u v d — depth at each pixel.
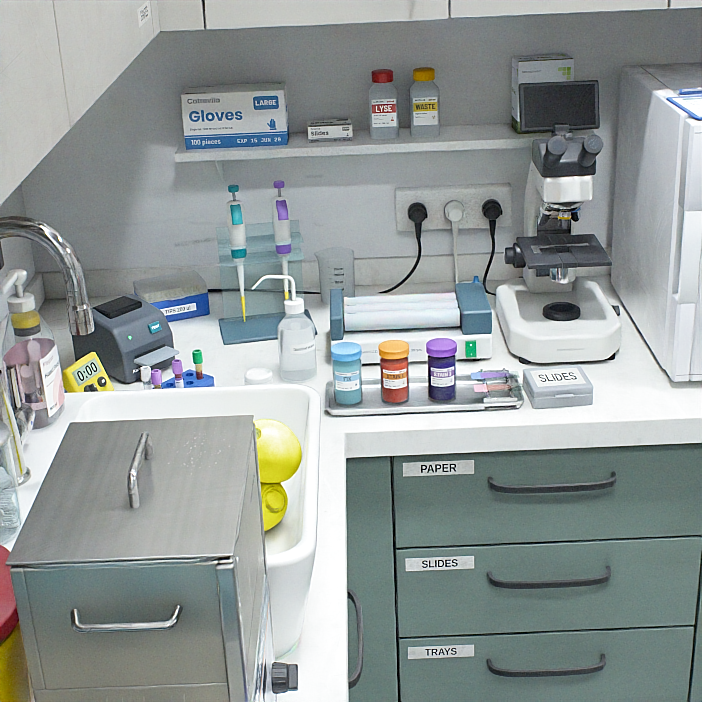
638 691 1.994
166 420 1.086
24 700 1.097
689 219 1.733
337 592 1.392
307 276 2.324
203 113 2.107
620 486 1.831
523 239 2.019
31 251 2.311
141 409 1.578
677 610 1.927
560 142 1.815
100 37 1.348
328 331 2.127
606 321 1.970
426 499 1.837
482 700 1.998
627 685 1.988
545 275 2.079
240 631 0.904
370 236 2.309
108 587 0.890
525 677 1.979
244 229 2.064
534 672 1.929
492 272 2.325
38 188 2.263
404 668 1.969
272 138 2.127
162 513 0.935
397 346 1.815
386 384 1.826
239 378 1.957
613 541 1.873
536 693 1.993
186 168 2.250
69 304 1.258
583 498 1.839
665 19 2.146
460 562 1.885
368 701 1.997
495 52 2.168
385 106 2.118
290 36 2.153
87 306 1.262
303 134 2.205
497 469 1.817
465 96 2.200
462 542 1.870
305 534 1.235
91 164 2.245
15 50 1.001
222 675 0.925
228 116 2.110
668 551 1.881
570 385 1.805
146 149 2.235
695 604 1.923
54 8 1.143
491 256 2.261
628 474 1.823
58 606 0.897
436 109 2.121
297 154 2.114
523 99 1.936
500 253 2.311
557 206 1.914
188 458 1.017
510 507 1.845
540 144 1.897
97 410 1.566
